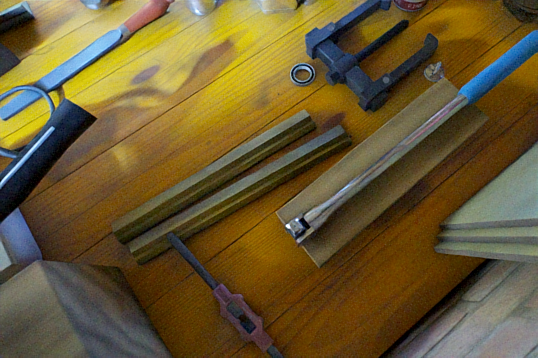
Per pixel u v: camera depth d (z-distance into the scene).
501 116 0.560
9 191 0.406
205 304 0.476
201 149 0.545
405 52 0.598
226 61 0.594
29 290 0.341
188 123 0.559
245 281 0.485
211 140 0.550
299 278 0.485
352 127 0.555
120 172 0.534
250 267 0.490
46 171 0.431
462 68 0.587
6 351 0.325
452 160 0.537
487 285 0.417
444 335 0.380
